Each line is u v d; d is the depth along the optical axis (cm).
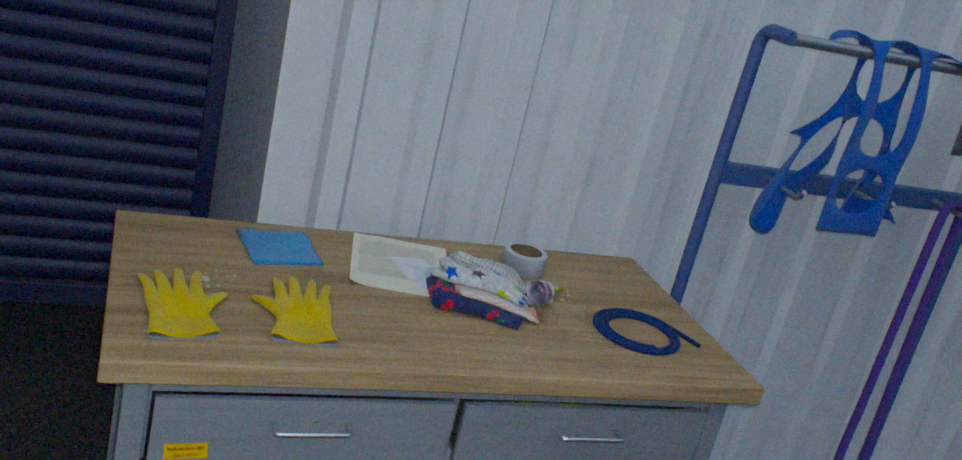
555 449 188.9
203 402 162.2
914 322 262.8
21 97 306.1
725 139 231.9
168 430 162.3
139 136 321.1
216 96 320.6
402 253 216.8
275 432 164.8
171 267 185.5
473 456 183.6
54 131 314.0
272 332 167.8
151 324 161.5
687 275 243.7
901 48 226.6
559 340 193.5
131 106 316.6
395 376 167.9
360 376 165.8
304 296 183.8
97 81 310.5
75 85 309.4
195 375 156.5
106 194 325.3
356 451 175.2
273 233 208.2
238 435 166.7
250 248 200.2
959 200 260.4
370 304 189.5
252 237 204.2
